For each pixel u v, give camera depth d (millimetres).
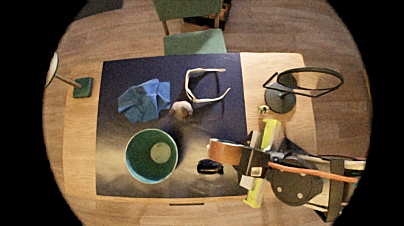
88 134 603
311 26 1564
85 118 615
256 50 1495
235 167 341
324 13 1613
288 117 621
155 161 582
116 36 1522
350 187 159
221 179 578
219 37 992
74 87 614
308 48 1510
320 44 1524
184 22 1548
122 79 644
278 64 661
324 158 174
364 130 1362
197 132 607
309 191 158
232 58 663
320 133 1357
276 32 1537
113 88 637
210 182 575
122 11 1582
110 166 582
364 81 1416
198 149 596
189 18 1460
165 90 634
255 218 1230
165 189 570
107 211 1225
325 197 169
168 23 1546
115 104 625
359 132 1358
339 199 144
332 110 1396
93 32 1537
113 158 587
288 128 613
